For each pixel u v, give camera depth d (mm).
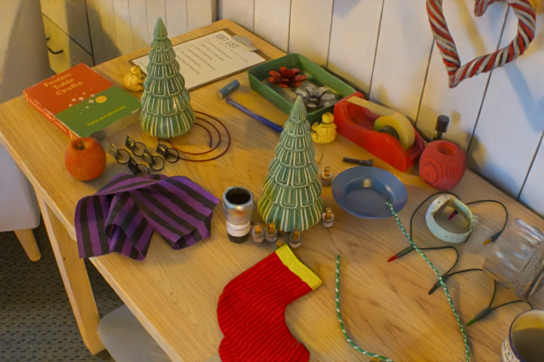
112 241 788
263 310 734
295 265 791
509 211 886
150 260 797
